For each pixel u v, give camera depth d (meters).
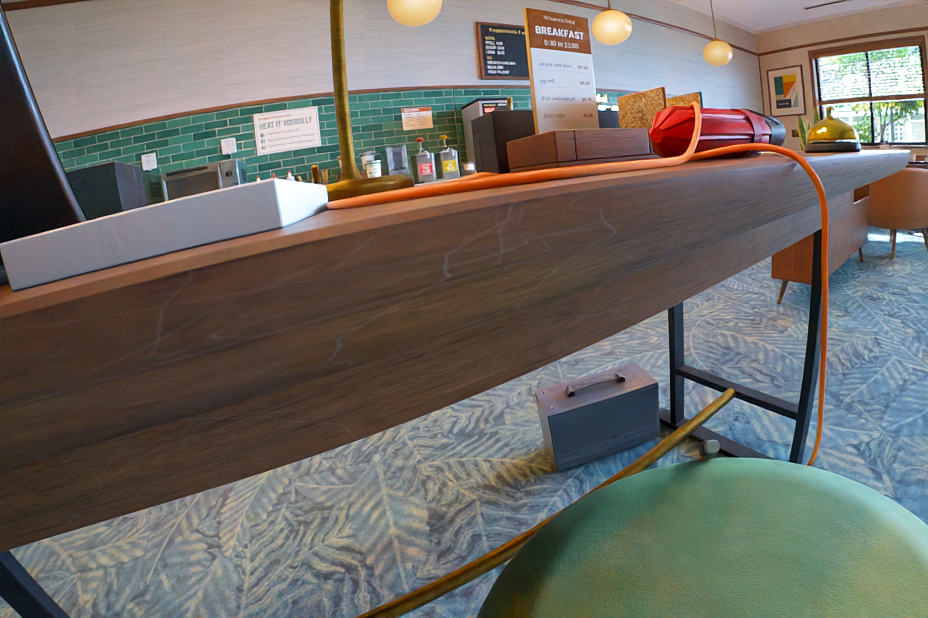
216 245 0.080
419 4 1.847
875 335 1.612
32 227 0.113
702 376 1.129
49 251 0.059
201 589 0.550
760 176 0.200
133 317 0.052
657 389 1.175
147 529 0.666
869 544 0.176
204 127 1.598
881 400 1.159
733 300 2.335
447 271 0.100
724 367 1.602
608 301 0.290
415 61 2.368
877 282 2.252
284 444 0.157
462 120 2.637
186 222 0.085
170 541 0.656
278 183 0.101
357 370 0.182
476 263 0.105
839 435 1.053
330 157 2.113
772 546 0.196
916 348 1.416
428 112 2.470
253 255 0.069
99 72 1.135
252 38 1.688
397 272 0.091
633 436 1.177
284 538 0.783
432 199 0.138
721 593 0.171
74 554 0.488
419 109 2.428
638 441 1.189
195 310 0.061
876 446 0.958
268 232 0.095
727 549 0.202
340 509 0.928
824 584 0.159
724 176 0.176
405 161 2.068
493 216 0.107
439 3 1.952
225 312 0.066
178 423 0.122
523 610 0.178
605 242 0.136
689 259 0.348
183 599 0.506
